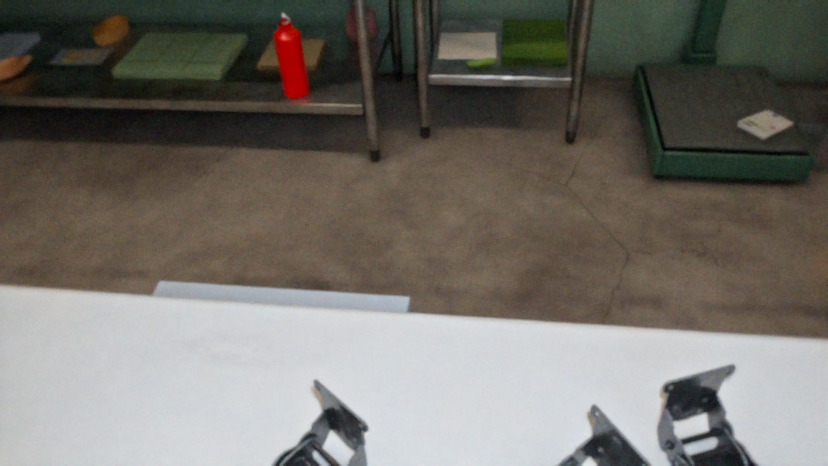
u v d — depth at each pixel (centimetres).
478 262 187.7
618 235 193.4
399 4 251.7
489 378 55.7
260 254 194.1
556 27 232.4
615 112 242.4
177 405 55.0
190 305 63.4
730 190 206.5
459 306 175.7
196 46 240.8
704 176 206.7
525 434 51.6
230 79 227.8
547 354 57.3
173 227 204.9
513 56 217.8
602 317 170.7
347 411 45.7
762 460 49.1
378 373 56.6
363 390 55.3
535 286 179.8
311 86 221.7
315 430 49.4
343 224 202.4
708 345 57.2
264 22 263.4
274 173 223.5
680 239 191.0
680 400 47.9
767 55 246.7
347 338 59.6
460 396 54.5
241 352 58.9
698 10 239.1
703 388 47.7
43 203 216.9
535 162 221.7
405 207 207.2
